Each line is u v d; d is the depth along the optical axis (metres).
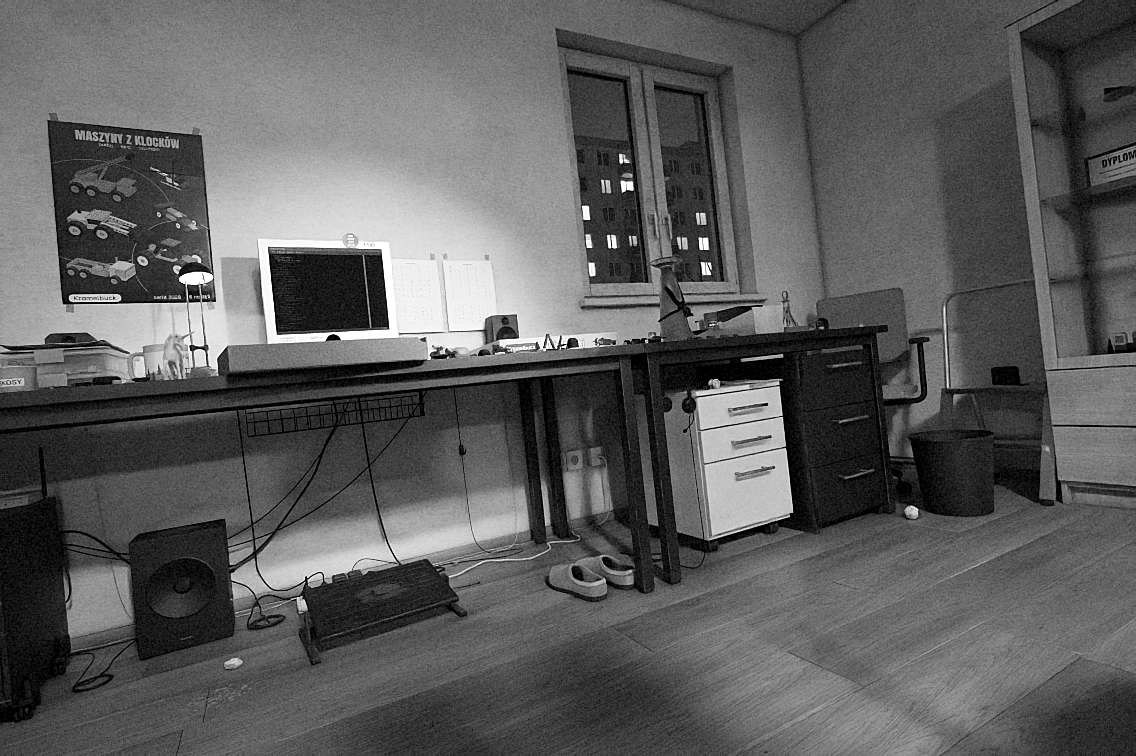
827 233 3.395
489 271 2.442
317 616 1.578
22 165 1.762
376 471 2.191
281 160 2.101
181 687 1.435
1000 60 2.562
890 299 2.955
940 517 2.162
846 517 2.256
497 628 1.587
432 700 1.248
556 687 1.248
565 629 1.534
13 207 1.747
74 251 1.806
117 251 1.857
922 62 2.849
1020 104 2.160
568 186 2.661
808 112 3.435
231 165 2.025
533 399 2.514
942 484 2.167
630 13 2.889
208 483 1.937
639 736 1.048
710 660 1.292
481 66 2.493
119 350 1.648
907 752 0.934
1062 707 1.004
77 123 1.830
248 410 2.005
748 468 2.058
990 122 2.617
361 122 2.242
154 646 1.642
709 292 3.159
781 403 2.204
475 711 1.188
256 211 2.053
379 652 1.515
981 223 2.684
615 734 1.061
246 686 1.403
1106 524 1.895
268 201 2.073
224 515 1.953
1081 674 1.093
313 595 1.678
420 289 2.295
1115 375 1.990
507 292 2.487
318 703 1.286
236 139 2.037
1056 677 1.092
